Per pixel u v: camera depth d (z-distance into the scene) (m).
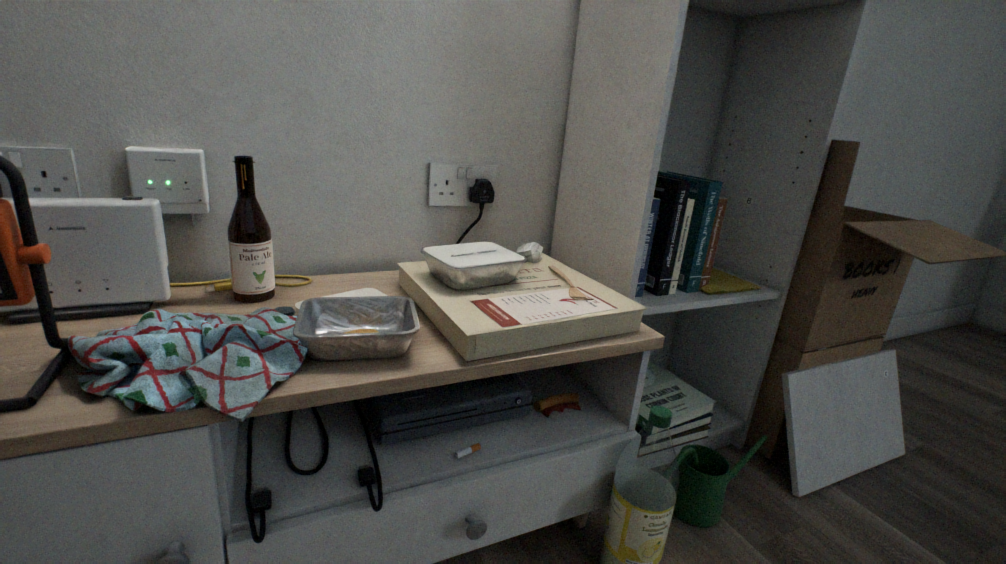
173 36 0.720
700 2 1.020
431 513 0.683
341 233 0.917
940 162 1.735
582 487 0.807
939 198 1.812
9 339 0.594
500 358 0.655
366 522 0.640
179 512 0.528
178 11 0.713
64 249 0.636
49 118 0.691
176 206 0.765
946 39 1.521
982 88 1.698
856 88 1.413
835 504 1.049
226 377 0.532
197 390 0.494
